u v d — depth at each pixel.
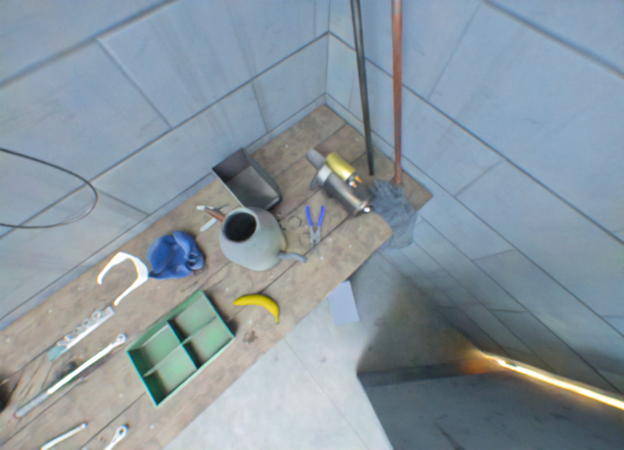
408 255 1.505
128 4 0.439
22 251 0.643
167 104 0.618
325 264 0.834
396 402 1.130
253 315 0.783
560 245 0.667
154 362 0.741
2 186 0.510
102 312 0.769
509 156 0.613
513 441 0.770
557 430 0.798
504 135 0.589
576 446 0.717
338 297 1.423
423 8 0.542
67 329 0.781
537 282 0.823
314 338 1.690
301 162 0.974
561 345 0.944
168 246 0.810
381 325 1.709
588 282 0.675
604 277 0.630
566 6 0.385
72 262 0.783
